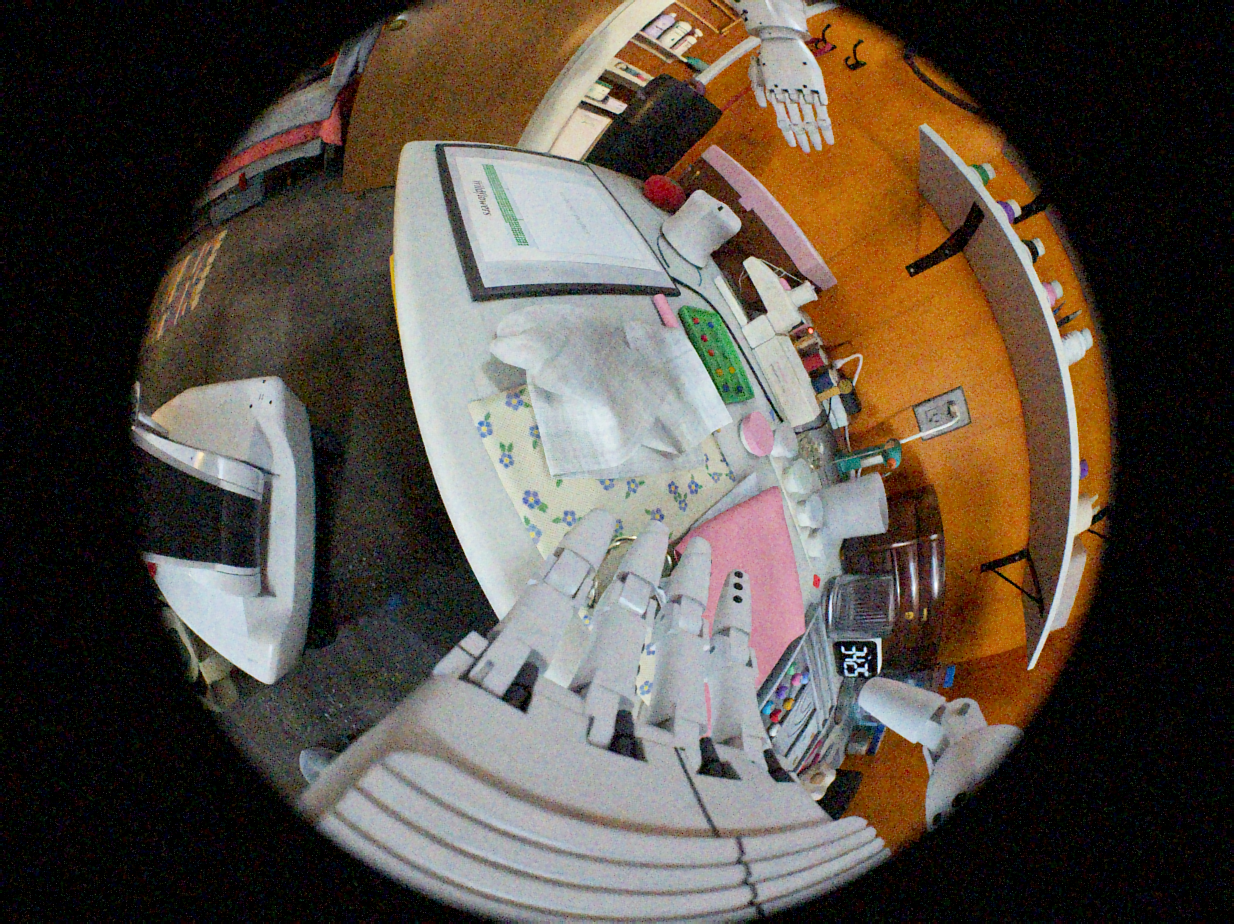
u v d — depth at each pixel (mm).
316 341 572
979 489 279
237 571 137
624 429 175
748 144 389
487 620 689
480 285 151
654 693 56
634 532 167
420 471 710
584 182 249
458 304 146
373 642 487
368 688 417
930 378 331
